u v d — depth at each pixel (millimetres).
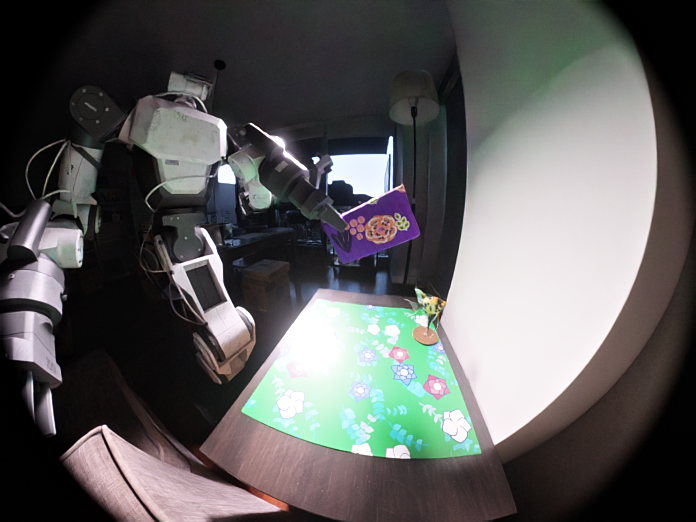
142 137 164
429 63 912
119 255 1425
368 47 837
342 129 2188
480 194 289
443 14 425
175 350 697
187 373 480
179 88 203
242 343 398
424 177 1642
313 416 174
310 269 2475
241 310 454
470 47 183
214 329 333
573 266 91
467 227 350
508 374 149
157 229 329
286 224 2739
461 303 348
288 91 1404
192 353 727
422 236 1818
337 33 702
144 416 148
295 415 172
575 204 87
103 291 938
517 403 112
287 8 450
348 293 582
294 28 622
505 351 172
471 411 154
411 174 1665
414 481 82
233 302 780
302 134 2320
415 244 1860
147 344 638
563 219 104
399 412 179
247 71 970
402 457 113
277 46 765
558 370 78
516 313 170
